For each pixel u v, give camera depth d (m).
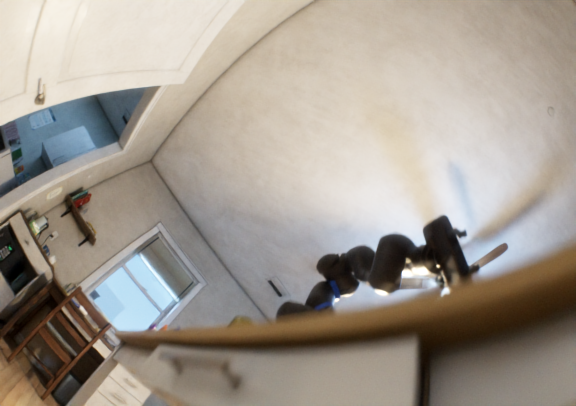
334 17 1.256
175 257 2.857
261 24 1.325
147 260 2.556
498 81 0.994
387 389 0.124
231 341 0.263
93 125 2.522
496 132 1.243
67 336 1.547
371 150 1.832
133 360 0.497
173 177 2.879
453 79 1.194
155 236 2.710
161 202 2.886
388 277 0.589
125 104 2.467
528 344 0.094
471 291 0.125
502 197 1.487
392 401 0.114
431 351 0.152
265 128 2.078
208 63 1.550
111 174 2.292
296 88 1.754
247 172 2.431
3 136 0.788
